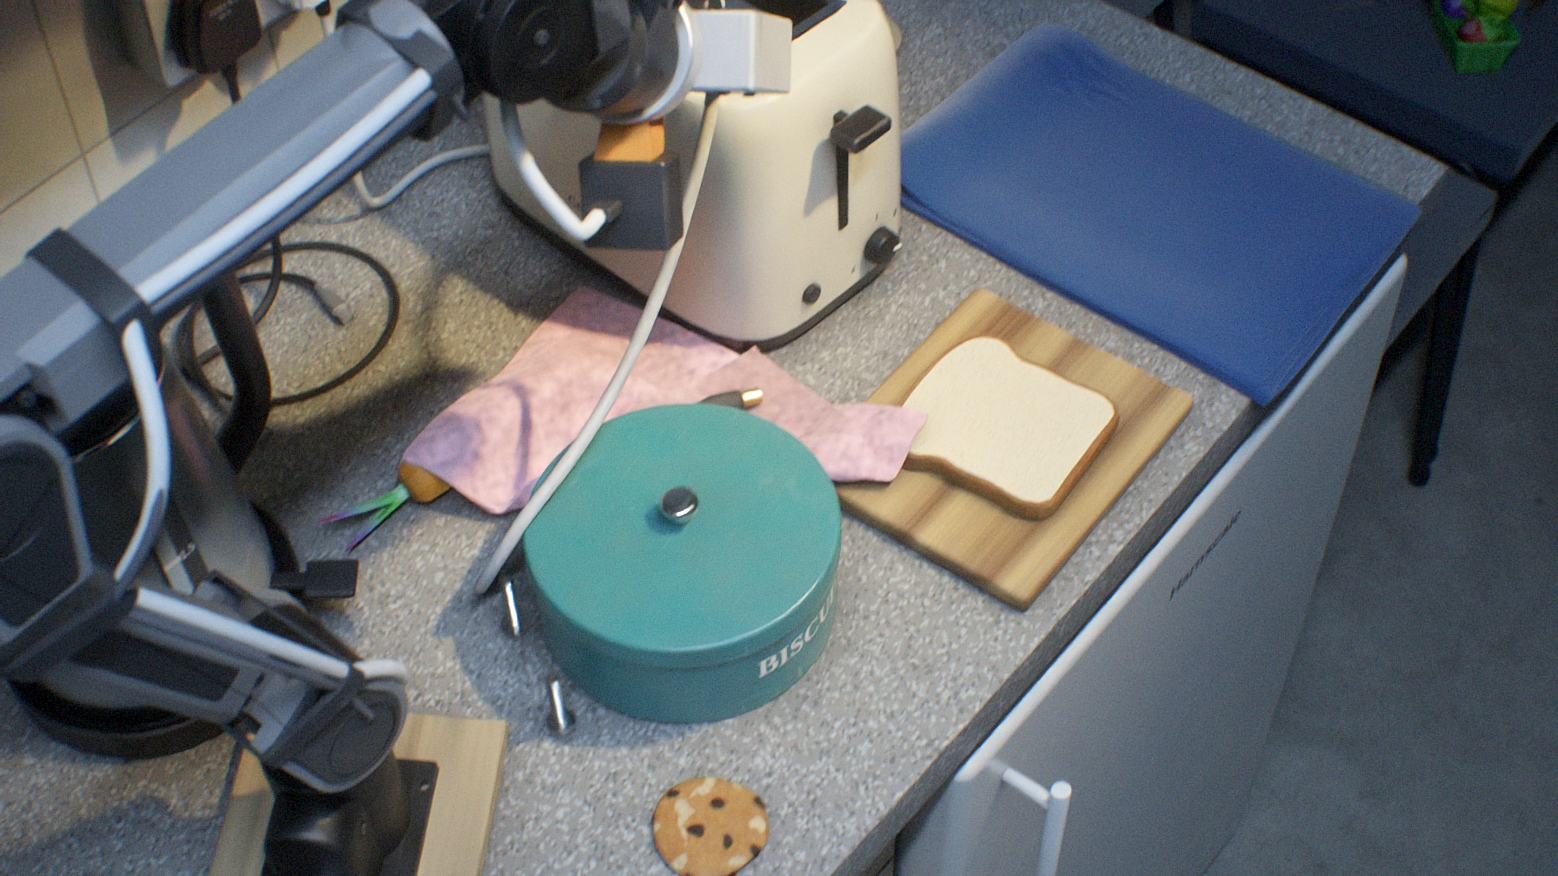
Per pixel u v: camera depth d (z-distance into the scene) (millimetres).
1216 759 1709
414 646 1113
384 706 913
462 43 758
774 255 1188
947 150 1346
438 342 1264
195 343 1269
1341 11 2181
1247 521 1365
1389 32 2156
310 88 736
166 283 680
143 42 1129
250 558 1064
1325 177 1340
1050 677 1172
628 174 907
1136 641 1279
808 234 1196
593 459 1102
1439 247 1932
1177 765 1584
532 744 1070
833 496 1083
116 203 705
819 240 1208
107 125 1170
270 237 726
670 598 1040
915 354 1229
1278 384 1220
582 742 1070
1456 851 2021
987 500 1154
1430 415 2245
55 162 1151
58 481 674
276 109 730
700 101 1119
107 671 773
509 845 1030
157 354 705
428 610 1129
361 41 745
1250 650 1593
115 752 1060
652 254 1229
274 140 719
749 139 1123
